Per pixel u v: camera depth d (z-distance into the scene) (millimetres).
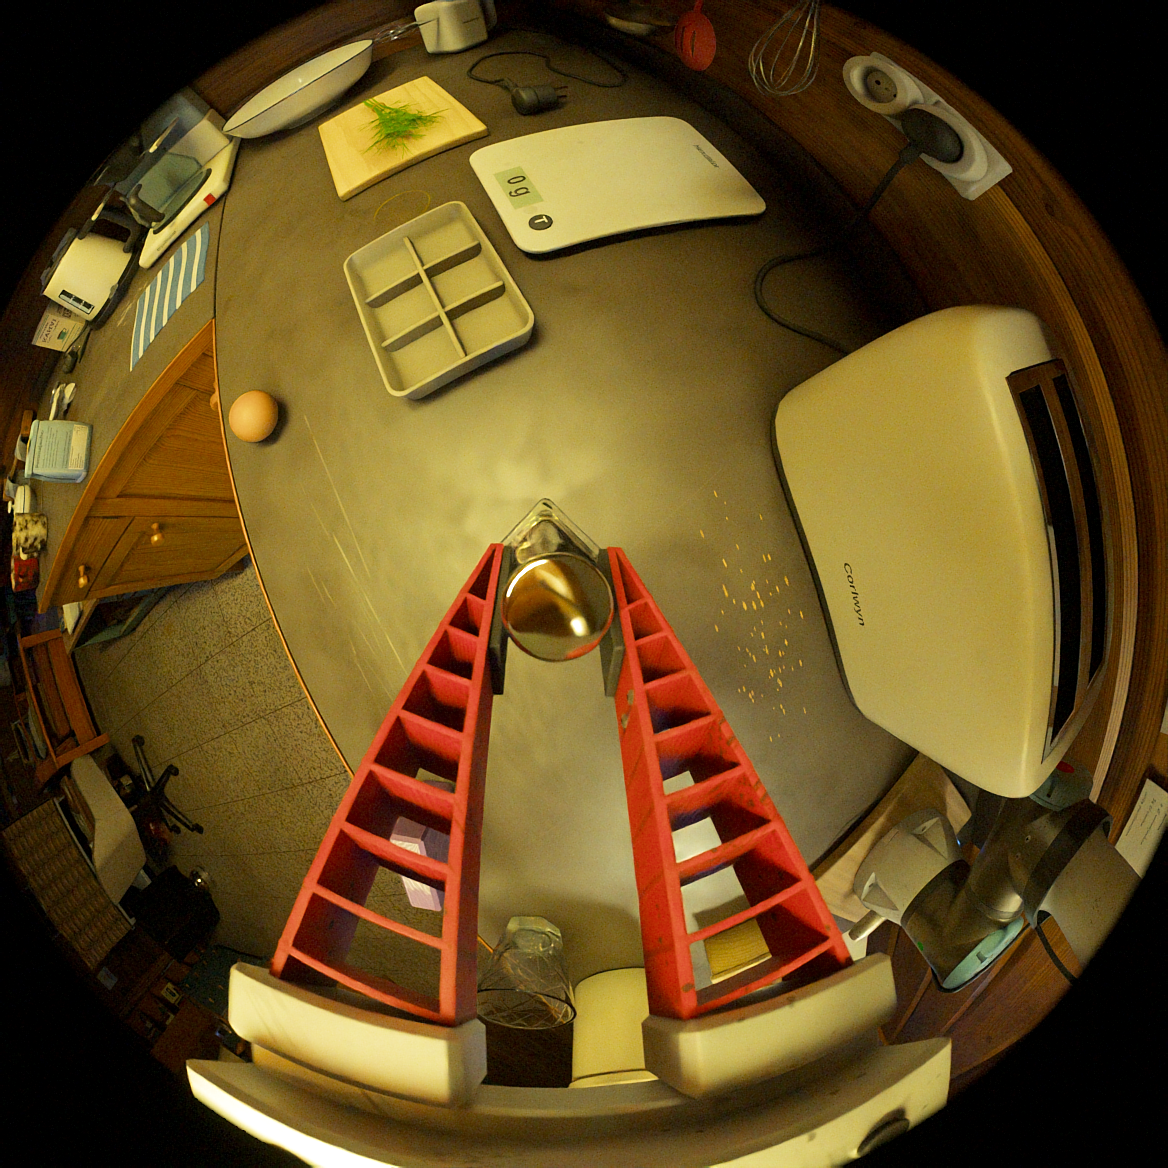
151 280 248
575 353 273
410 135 223
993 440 91
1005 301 126
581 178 235
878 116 87
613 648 75
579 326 270
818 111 133
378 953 1429
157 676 1287
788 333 267
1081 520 87
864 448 170
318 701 303
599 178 235
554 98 213
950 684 153
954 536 128
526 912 323
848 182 187
